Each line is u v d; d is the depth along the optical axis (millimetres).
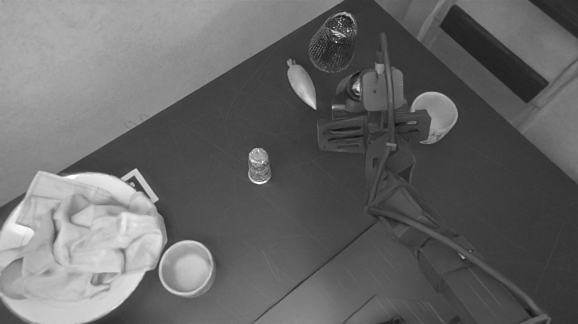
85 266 668
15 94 814
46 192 732
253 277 738
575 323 722
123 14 829
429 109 862
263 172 767
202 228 771
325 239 768
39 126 915
